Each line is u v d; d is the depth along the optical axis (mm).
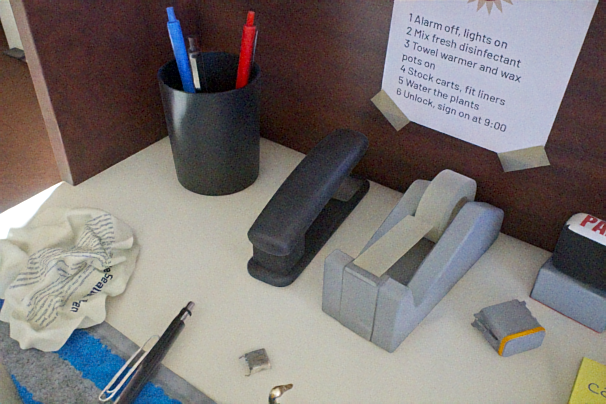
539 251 451
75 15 444
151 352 350
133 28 492
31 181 1794
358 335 383
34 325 362
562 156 409
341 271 361
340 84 491
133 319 390
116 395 339
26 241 448
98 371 352
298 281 421
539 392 351
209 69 504
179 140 470
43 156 1905
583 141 395
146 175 523
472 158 452
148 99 536
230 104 445
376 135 496
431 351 374
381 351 373
